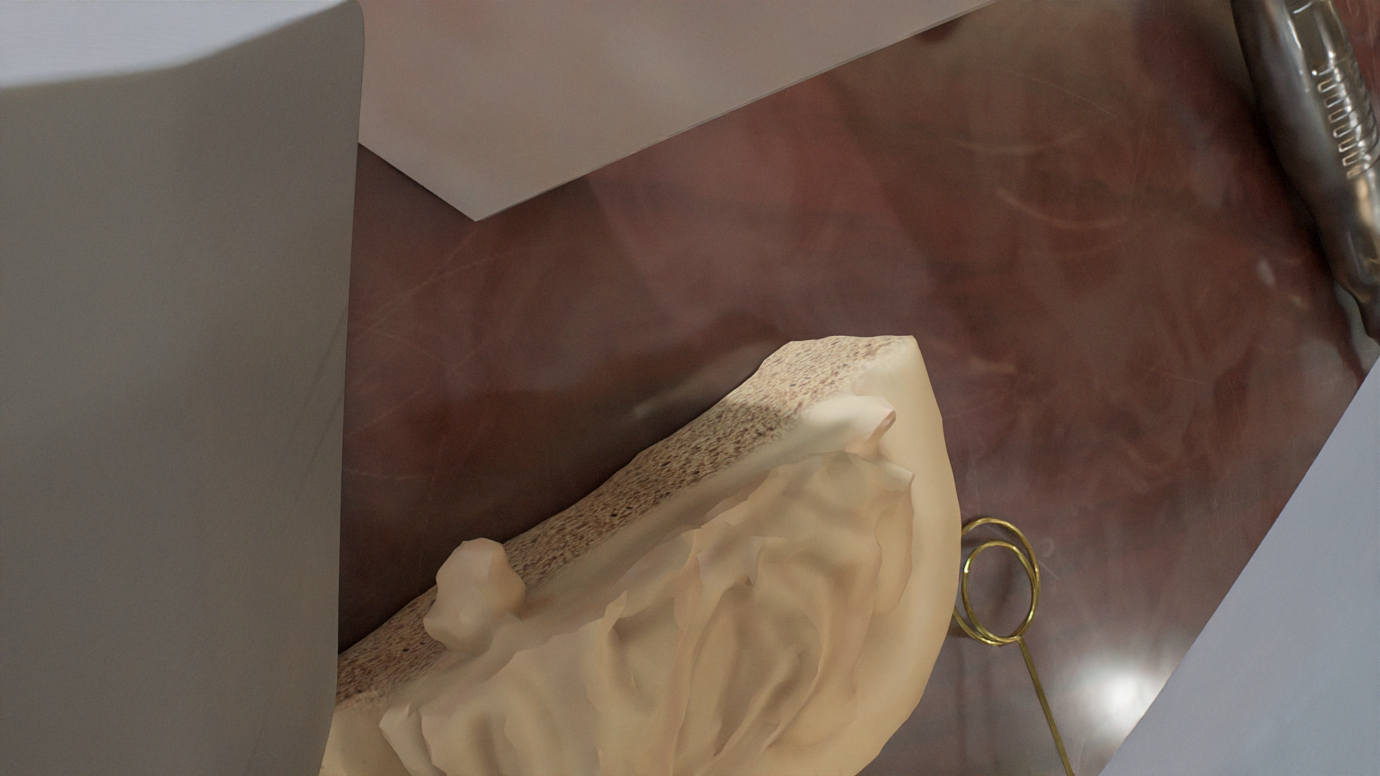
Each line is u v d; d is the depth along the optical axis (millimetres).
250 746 61
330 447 72
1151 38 280
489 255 196
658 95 124
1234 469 290
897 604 188
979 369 247
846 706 181
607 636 145
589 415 204
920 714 237
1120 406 269
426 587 189
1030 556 249
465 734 140
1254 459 295
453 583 152
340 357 71
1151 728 67
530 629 145
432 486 190
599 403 205
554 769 142
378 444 186
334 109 57
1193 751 50
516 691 140
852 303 232
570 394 202
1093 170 267
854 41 98
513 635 146
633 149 139
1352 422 55
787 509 160
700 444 197
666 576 146
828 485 163
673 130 130
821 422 187
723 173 218
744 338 219
